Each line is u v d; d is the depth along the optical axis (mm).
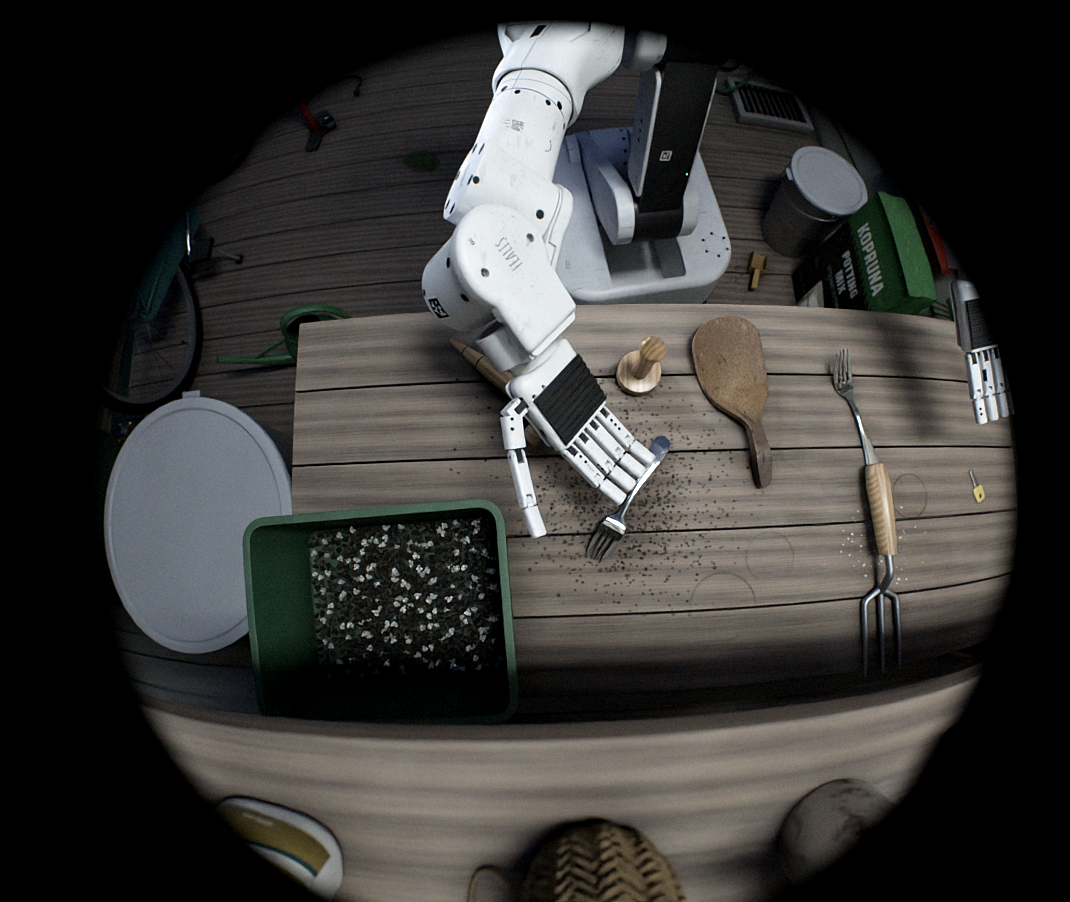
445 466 514
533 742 175
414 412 519
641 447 449
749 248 1426
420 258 1425
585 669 496
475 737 179
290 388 1392
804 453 514
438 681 473
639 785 173
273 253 1433
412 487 512
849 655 495
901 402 519
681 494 511
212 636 682
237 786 172
